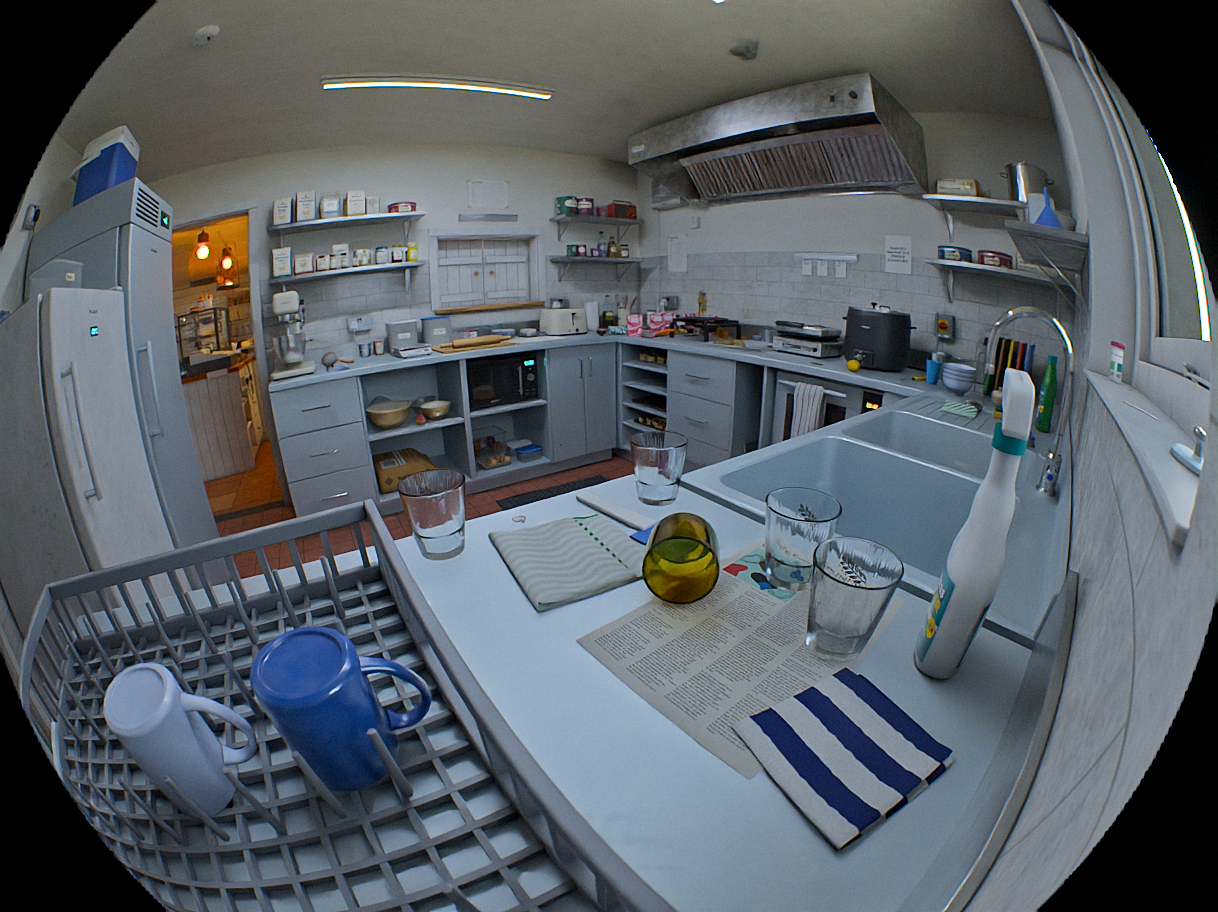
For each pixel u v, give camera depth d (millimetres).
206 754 182
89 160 553
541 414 3094
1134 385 444
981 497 294
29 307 335
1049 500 601
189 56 633
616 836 225
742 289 2985
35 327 372
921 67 1127
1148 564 90
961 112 1376
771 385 2247
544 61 1595
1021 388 242
